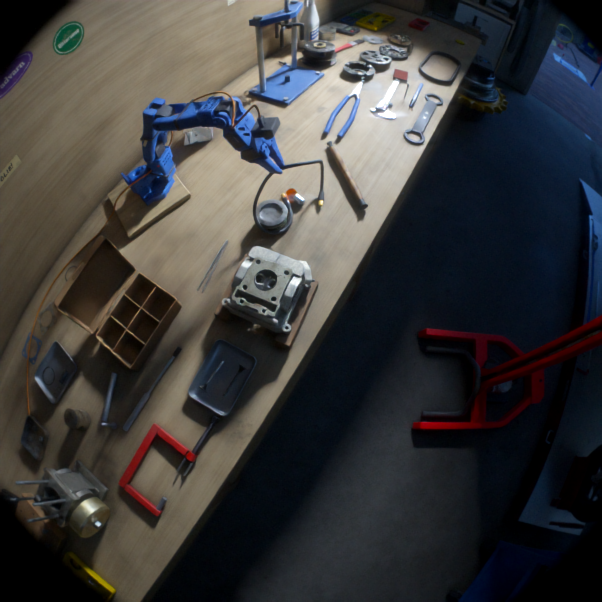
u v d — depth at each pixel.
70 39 0.368
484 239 1.779
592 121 2.617
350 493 1.264
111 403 0.548
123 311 0.618
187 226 0.702
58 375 0.557
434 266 1.697
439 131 1.818
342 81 0.932
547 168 2.091
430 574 1.070
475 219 1.831
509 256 1.743
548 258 1.754
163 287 0.646
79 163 0.598
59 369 0.562
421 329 1.564
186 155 0.788
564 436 1.174
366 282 1.651
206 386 0.562
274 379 0.585
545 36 1.814
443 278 1.672
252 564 1.103
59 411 0.528
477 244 1.763
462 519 1.190
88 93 0.507
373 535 1.178
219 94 0.896
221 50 0.787
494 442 1.342
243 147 0.527
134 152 0.749
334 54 0.959
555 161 2.143
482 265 1.711
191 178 0.756
